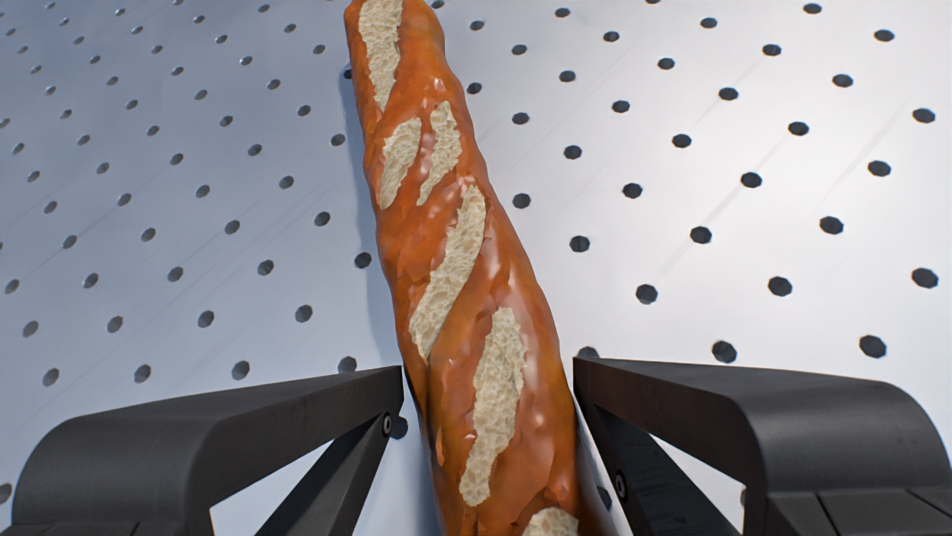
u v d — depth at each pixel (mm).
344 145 187
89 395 158
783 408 53
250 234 176
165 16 250
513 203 164
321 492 92
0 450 155
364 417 101
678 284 140
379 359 146
